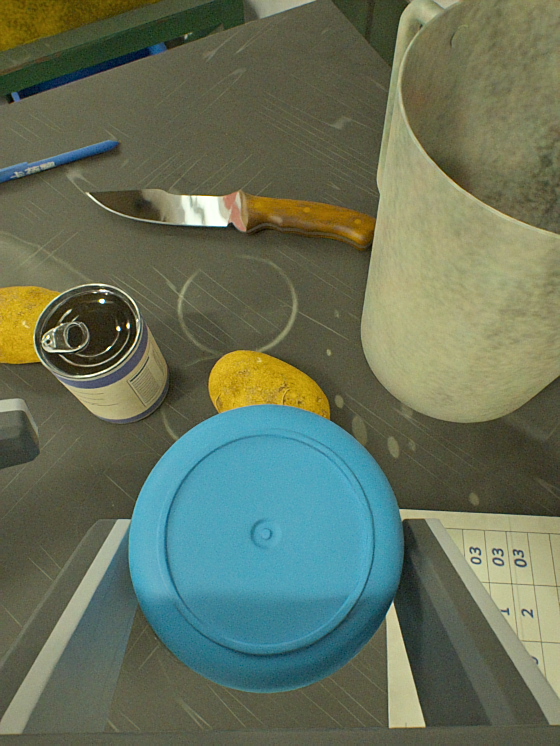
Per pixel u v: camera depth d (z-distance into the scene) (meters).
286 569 0.092
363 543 0.093
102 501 0.429
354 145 0.583
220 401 0.418
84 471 0.439
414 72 0.303
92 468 0.440
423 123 0.355
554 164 0.394
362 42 0.653
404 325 0.361
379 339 0.415
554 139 0.380
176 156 0.582
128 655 0.383
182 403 0.462
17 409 0.126
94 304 0.394
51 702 0.070
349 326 0.490
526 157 0.400
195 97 0.619
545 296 0.263
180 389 0.468
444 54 0.316
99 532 0.106
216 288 0.510
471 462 0.436
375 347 0.433
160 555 0.092
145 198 0.541
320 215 0.515
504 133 0.387
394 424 0.450
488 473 0.431
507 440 0.442
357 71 0.632
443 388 0.394
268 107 0.610
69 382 0.376
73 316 0.390
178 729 0.364
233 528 0.094
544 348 0.313
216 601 0.090
